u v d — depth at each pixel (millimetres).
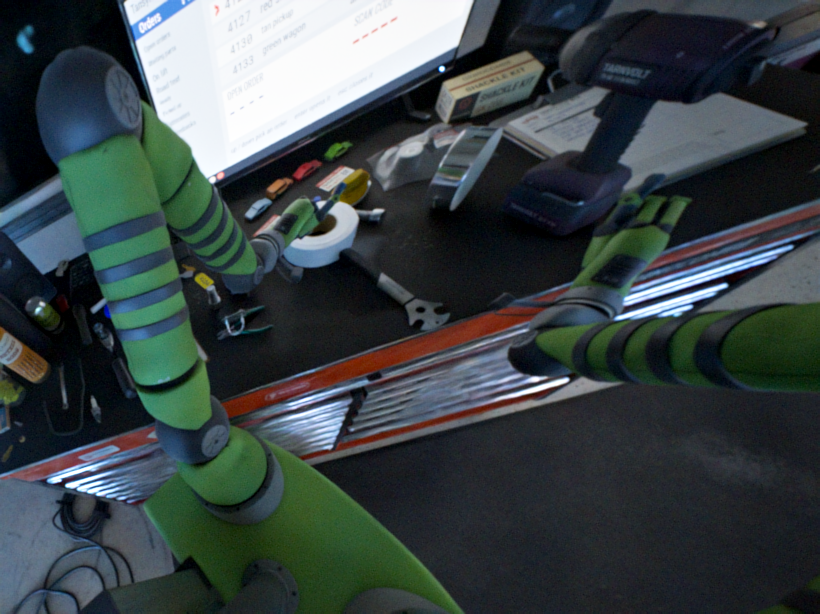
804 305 257
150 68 666
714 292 667
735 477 1016
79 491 1151
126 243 316
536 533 1131
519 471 1217
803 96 510
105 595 297
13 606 1792
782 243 571
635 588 999
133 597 329
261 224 856
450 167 585
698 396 1121
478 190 657
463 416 1222
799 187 465
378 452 1423
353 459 1449
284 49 677
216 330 764
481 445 1294
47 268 1494
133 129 290
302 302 705
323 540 513
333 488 539
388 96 786
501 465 1245
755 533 958
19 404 925
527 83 683
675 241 495
